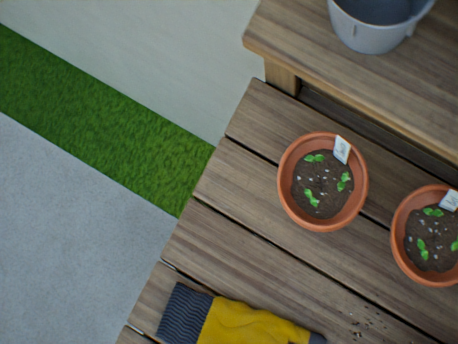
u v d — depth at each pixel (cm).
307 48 65.1
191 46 140.1
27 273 189.9
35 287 189.0
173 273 102.4
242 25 118.4
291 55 65.1
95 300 187.3
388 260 100.7
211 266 102.2
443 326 98.3
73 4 156.8
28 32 198.2
